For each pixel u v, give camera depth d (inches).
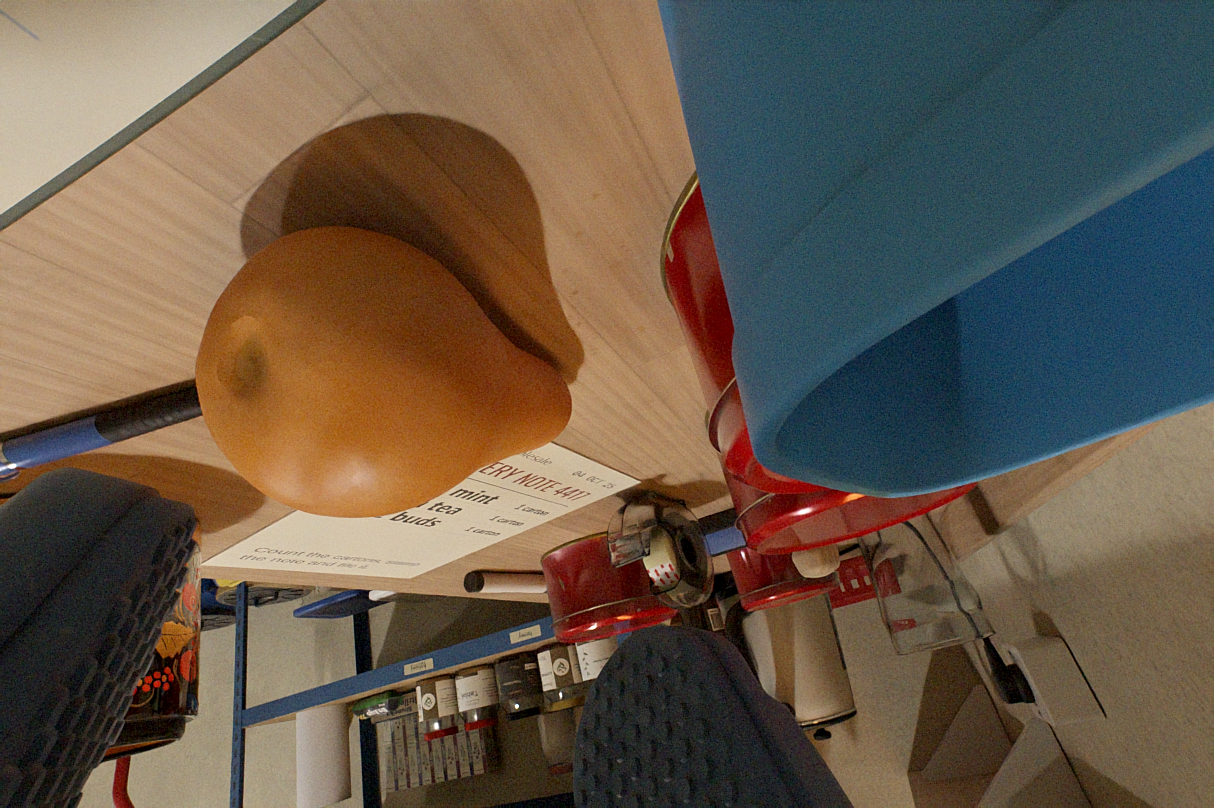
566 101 4.59
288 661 82.58
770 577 21.96
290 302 4.11
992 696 41.30
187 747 87.58
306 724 55.76
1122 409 2.73
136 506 1.98
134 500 1.99
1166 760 16.17
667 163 5.36
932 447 3.09
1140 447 11.18
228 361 4.41
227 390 4.39
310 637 81.80
